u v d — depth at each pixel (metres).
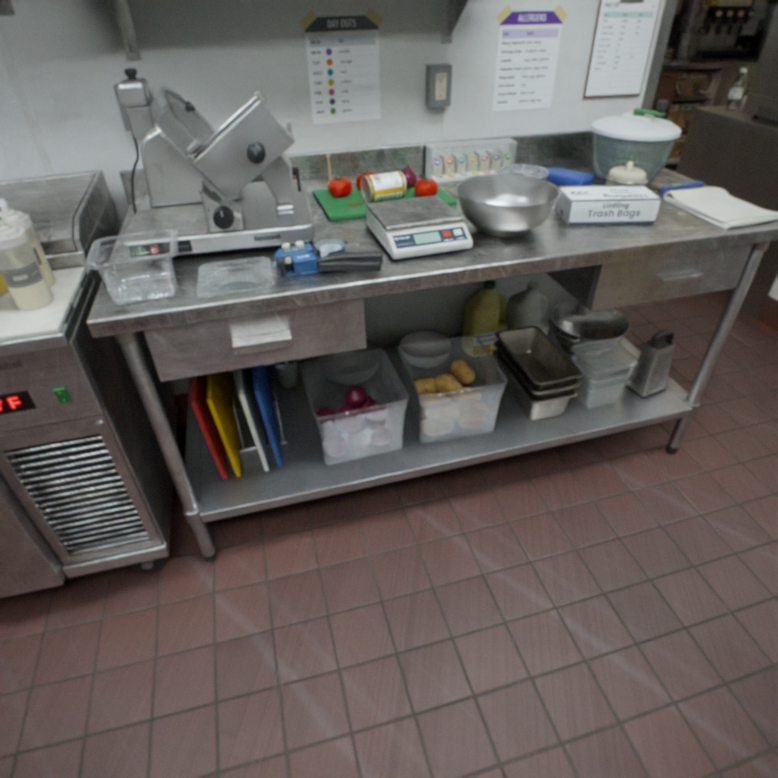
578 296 1.454
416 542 1.684
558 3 1.594
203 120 1.418
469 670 1.363
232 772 1.188
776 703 1.274
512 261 1.226
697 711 1.268
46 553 1.337
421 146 1.723
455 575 1.586
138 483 1.322
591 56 1.706
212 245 1.232
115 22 1.344
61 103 1.415
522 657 1.389
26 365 1.042
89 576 1.600
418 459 1.640
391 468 1.612
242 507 1.507
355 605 1.514
